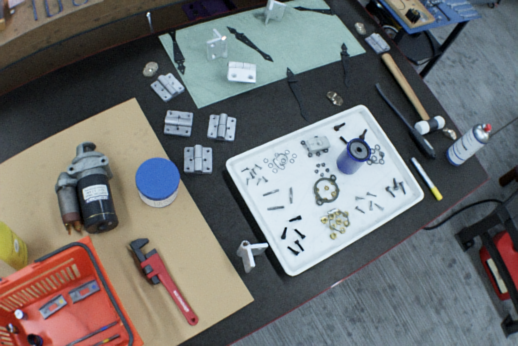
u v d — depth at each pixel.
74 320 0.844
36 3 1.069
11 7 1.048
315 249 1.040
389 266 1.938
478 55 2.780
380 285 1.890
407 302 1.881
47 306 0.836
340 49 1.342
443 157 1.252
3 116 1.006
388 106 1.285
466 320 1.899
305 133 1.168
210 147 1.099
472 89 2.590
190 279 0.948
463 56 2.719
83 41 1.586
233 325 0.928
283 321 1.737
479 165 1.276
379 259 1.943
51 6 1.073
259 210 1.052
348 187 1.130
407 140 1.246
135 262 0.936
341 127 1.206
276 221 1.049
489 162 2.354
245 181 1.076
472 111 2.498
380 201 1.134
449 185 1.214
